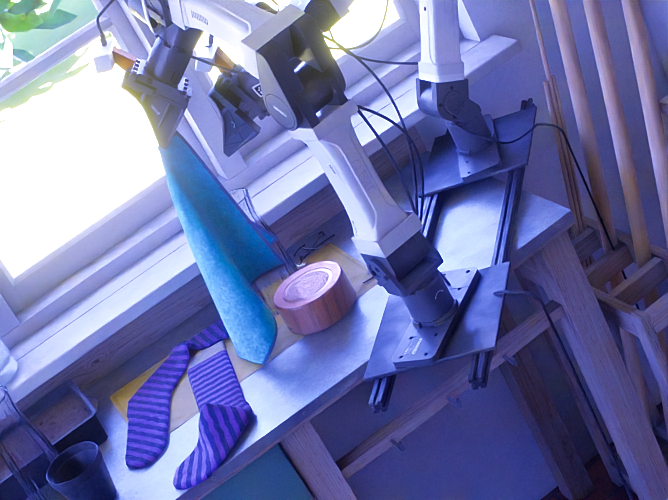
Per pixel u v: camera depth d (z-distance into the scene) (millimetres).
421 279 1762
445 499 2621
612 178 2579
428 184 2169
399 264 1747
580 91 2098
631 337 2342
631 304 2140
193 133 2312
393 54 2433
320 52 1641
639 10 1844
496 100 2419
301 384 1891
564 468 2620
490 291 1808
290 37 1649
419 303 1767
